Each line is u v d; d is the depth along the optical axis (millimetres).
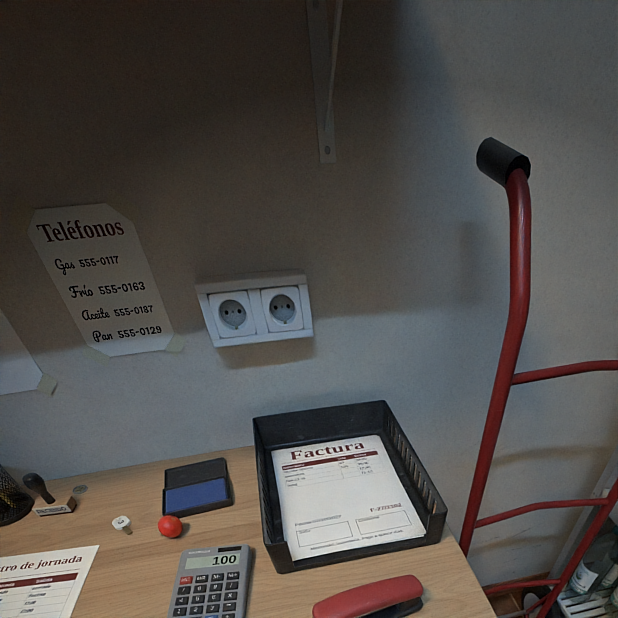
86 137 386
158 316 532
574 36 415
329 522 585
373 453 700
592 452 990
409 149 463
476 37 400
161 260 486
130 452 677
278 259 520
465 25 391
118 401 606
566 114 470
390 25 380
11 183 396
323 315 591
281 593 510
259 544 566
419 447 841
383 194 493
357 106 422
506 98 446
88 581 522
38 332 507
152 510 614
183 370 598
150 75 366
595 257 619
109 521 598
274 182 457
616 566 1144
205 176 436
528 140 482
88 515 608
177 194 442
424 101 432
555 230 574
